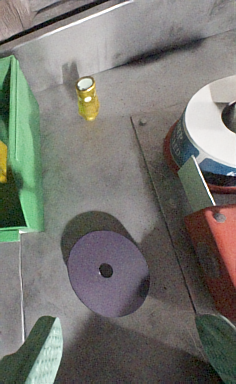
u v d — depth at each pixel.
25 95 0.264
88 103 0.249
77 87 0.236
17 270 0.246
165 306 0.190
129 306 0.188
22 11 0.263
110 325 0.198
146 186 0.232
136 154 0.249
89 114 0.266
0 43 0.293
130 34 0.260
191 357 0.172
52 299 0.223
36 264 0.242
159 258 0.204
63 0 0.266
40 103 0.330
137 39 0.267
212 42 0.269
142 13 0.238
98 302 0.196
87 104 0.250
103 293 0.198
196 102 0.182
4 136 0.325
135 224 0.222
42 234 0.252
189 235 0.195
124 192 0.238
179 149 0.200
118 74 0.300
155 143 0.242
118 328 0.195
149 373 0.177
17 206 0.273
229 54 0.255
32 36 0.257
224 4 0.236
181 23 0.252
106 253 0.209
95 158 0.265
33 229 0.221
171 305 0.188
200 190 0.174
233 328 0.076
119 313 0.188
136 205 0.229
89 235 0.221
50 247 0.243
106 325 0.199
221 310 0.163
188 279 0.188
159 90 0.269
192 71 0.264
